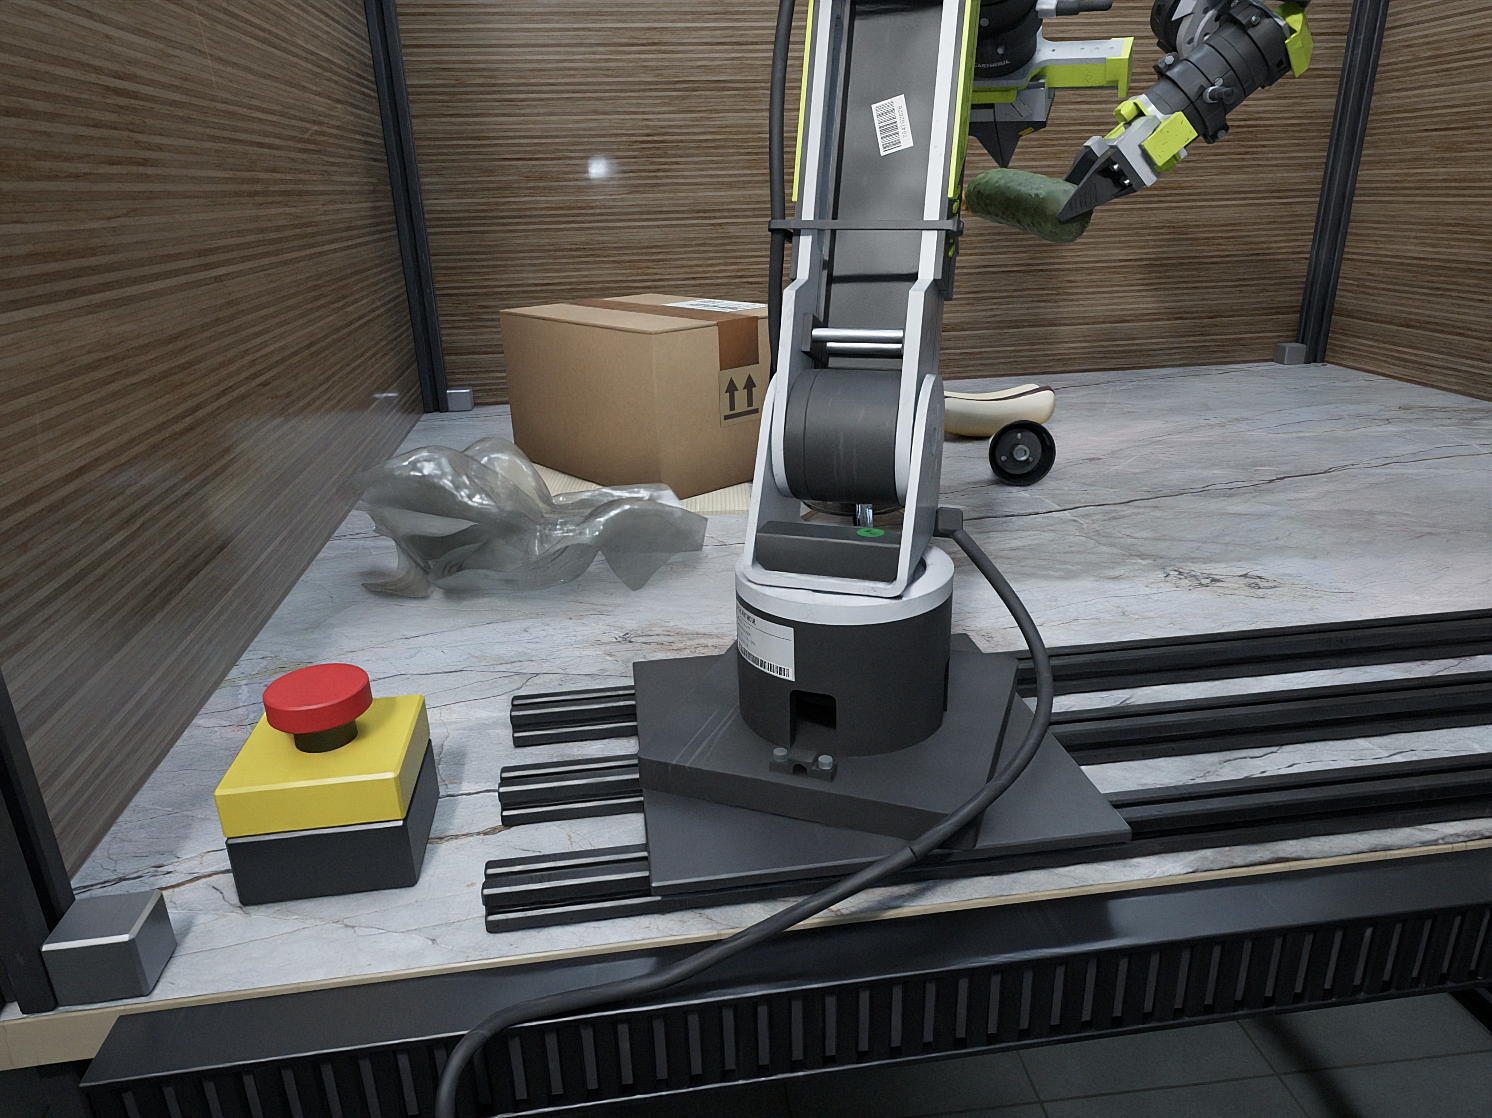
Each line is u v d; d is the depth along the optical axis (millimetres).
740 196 1280
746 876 371
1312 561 721
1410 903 390
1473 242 1186
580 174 1244
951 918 388
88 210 478
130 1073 331
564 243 1269
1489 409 1145
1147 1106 1323
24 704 397
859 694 405
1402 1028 1434
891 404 403
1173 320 1420
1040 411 1072
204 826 454
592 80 1210
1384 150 1308
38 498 418
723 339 875
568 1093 360
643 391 852
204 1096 340
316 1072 341
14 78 426
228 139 669
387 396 1082
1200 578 697
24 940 341
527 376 987
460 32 1173
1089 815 399
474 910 395
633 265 1290
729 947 353
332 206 919
